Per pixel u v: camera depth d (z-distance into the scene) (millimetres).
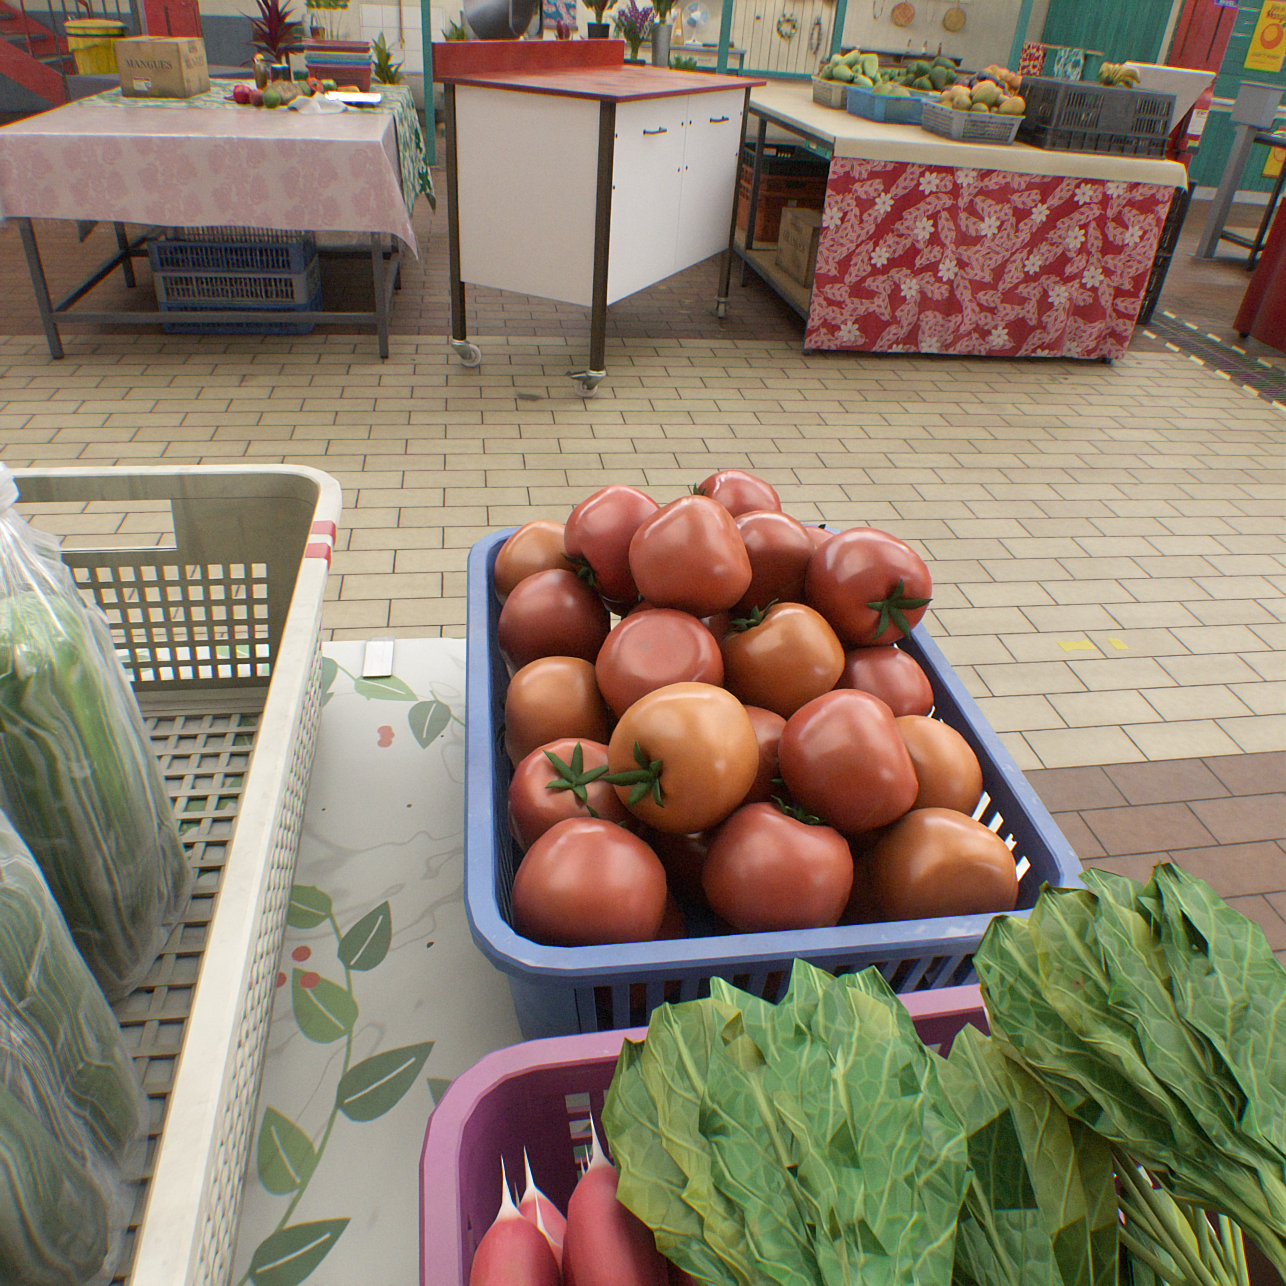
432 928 476
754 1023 229
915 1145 207
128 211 3301
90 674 338
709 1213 203
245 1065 352
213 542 561
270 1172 372
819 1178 200
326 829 525
